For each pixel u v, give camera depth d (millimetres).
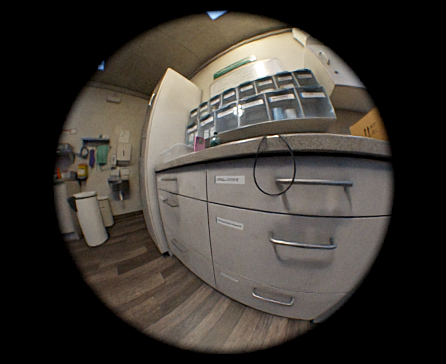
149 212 577
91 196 421
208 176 294
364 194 59
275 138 162
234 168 240
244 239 237
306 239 142
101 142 741
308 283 113
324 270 96
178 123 749
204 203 315
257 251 214
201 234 346
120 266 335
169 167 430
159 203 633
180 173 392
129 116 1102
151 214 590
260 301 198
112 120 815
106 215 756
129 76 551
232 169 243
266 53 372
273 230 190
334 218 106
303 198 151
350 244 67
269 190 194
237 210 244
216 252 308
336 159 101
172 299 272
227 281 294
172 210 485
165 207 553
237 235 249
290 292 138
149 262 533
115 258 378
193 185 342
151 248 724
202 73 920
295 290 131
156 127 577
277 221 185
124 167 1238
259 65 463
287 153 164
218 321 172
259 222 210
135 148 1394
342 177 96
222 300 320
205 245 341
